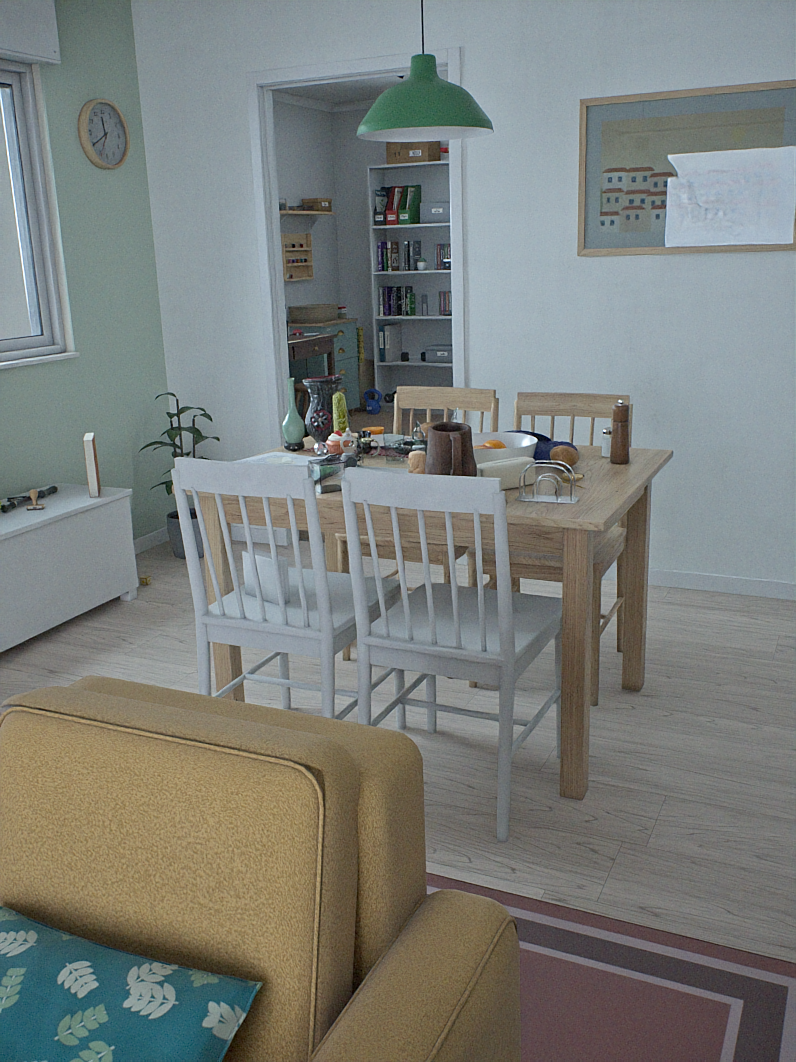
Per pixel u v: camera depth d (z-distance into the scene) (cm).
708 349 377.1
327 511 264.1
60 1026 101.1
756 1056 172.6
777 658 334.9
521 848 234.9
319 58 411.2
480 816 248.6
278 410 463.1
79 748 116.7
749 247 360.3
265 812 106.4
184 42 434.9
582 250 385.3
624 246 379.1
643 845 234.5
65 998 103.5
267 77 421.5
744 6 342.8
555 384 405.5
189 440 490.0
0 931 113.8
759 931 204.3
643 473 271.4
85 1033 100.2
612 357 393.0
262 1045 108.9
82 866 116.2
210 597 287.2
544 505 242.0
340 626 251.6
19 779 119.3
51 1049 99.3
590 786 260.5
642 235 375.3
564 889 219.5
